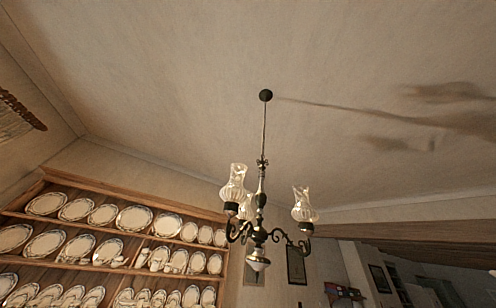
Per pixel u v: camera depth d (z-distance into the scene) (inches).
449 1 23.19
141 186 80.03
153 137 71.45
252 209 110.43
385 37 27.91
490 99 33.98
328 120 46.30
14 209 52.22
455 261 139.24
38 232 53.61
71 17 33.50
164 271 62.13
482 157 49.02
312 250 119.99
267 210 117.56
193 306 63.00
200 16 29.67
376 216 90.77
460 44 27.09
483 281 171.94
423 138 46.32
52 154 67.05
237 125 54.86
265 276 89.16
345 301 110.24
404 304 130.98
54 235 55.02
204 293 68.61
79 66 44.15
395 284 147.91
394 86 34.90
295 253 109.19
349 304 110.69
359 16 26.13
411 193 77.52
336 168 68.77
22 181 58.94
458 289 182.82
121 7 30.48
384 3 24.41
